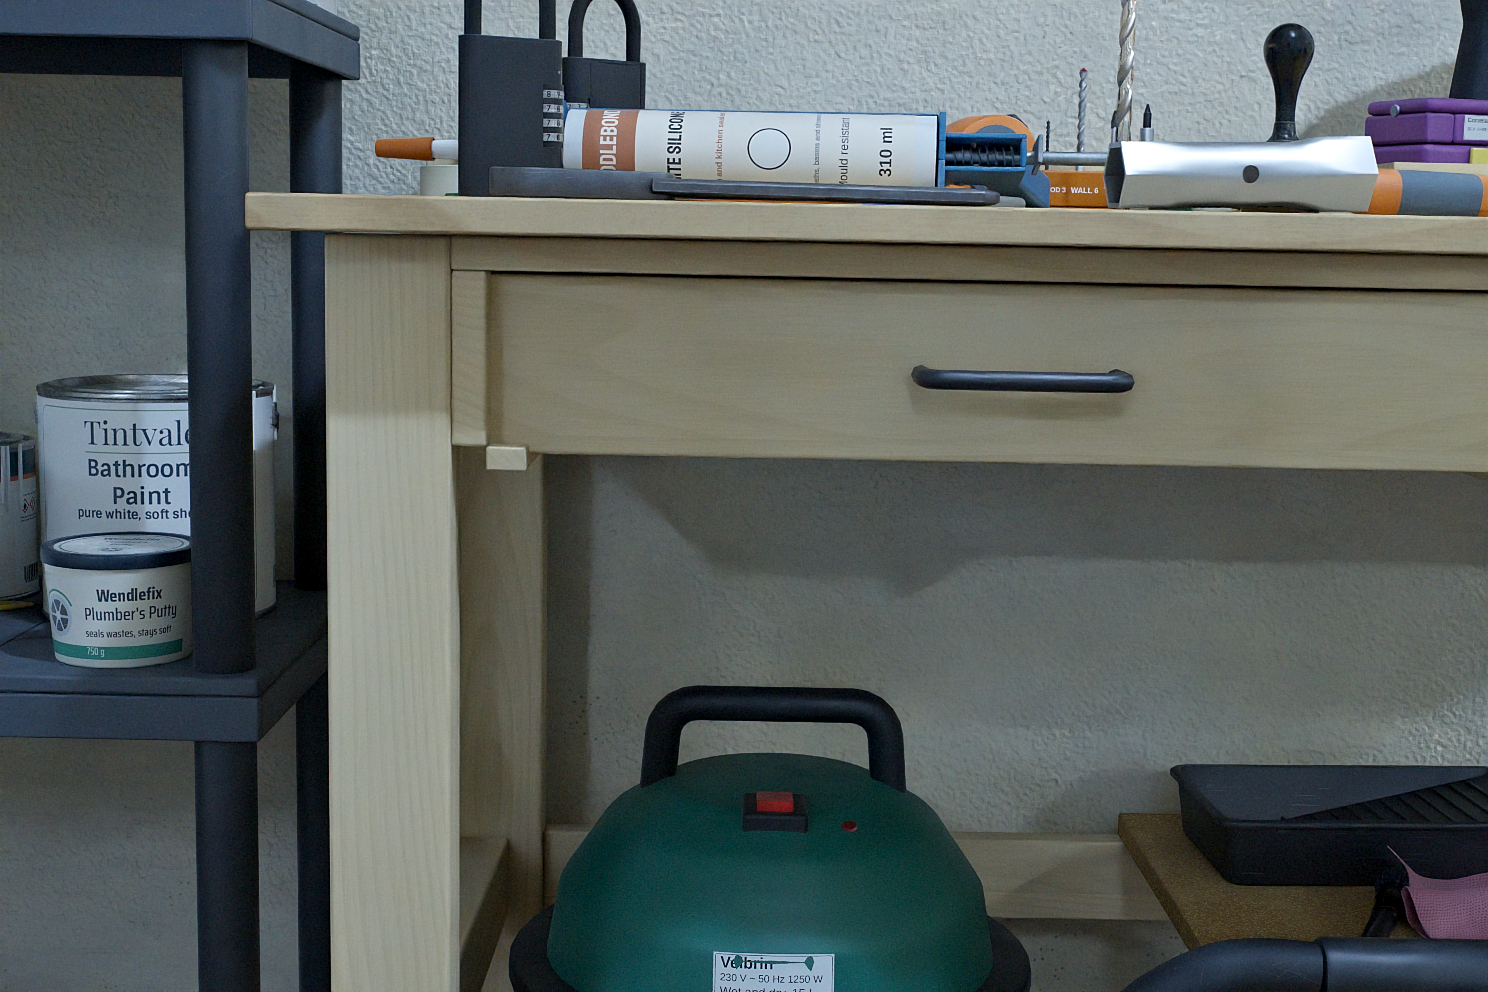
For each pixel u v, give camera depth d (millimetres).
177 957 1616
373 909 1042
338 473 1010
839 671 1584
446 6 1514
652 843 1207
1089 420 1026
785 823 1195
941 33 1517
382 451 1009
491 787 1520
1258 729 1590
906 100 1524
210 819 1235
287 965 1617
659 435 1027
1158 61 1520
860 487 1564
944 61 1520
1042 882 1546
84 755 1594
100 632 1224
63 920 1612
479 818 1523
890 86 1522
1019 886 1547
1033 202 1249
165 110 1525
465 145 1086
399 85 1522
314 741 1514
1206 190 997
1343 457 1028
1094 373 988
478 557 1496
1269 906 1348
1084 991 1620
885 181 1137
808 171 1137
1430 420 1026
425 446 1009
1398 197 1068
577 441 1027
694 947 1160
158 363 1551
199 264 1189
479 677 1508
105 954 1616
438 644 1022
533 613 1501
